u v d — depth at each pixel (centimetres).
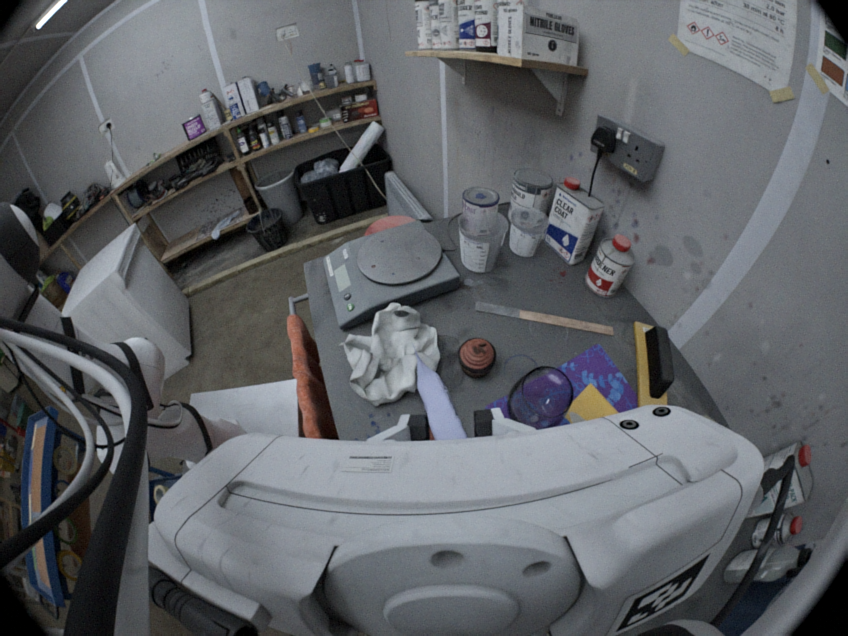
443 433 12.7
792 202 13.5
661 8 17.2
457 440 9.9
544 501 6.0
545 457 7.7
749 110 14.7
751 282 25.1
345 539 5.1
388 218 111.8
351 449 9.6
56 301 135.4
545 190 61.9
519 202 67.0
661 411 8.0
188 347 151.2
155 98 121.6
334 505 6.7
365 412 44.2
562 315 53.3
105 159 124.2
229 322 174.8
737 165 21.5
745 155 19.3
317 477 7.7
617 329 49.7
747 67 10.7
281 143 183.2
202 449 40.7
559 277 59.8
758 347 24.8
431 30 61.3
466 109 91.7
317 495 6.8
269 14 120.8
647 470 5.7
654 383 37.8
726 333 32.0
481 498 6.4
